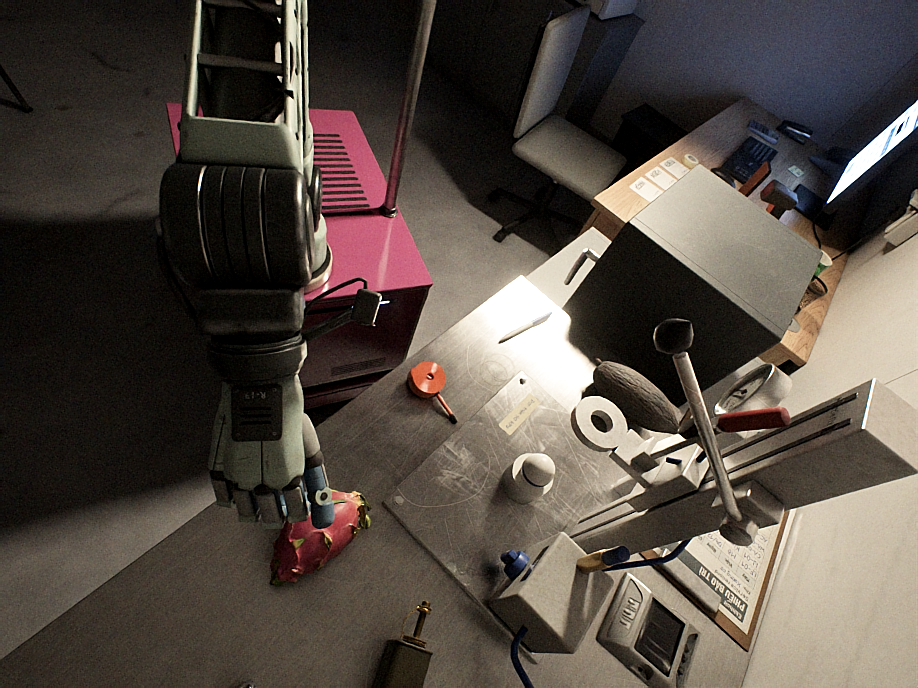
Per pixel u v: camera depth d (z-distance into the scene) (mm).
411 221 2166
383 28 3127
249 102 305
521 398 731
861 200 1950
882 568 567
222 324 289
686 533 436
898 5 1895
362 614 521
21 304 1443
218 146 285
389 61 2911
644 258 825
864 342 1053
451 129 2692
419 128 2602
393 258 1157
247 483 315
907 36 1924
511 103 2775
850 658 513
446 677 512
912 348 878
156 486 1280
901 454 277
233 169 276
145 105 2075
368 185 1279
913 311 981
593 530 556
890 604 523
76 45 2158
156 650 455
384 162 2346
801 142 2103
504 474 639
